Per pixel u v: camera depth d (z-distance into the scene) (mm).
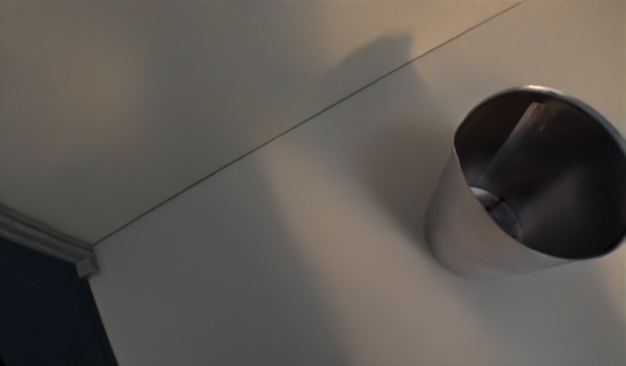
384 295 346
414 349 320
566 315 326
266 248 373
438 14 446
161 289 354
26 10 172
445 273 354
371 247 370
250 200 401
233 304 346
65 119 245
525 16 547
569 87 470
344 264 362
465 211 235
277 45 325
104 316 340
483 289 344
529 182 339
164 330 334
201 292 352
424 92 471
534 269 241
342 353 321
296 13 308
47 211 298
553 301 334
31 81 206
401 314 336
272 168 421
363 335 328
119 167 318
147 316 341
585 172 270
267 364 318
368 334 328
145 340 329
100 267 366
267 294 350
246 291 352
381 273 356
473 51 507
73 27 200
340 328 332
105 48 225
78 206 320
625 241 193
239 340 329
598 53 504
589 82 474
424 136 436
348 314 338
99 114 262
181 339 330
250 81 340
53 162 265
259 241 377
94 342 1022
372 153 427
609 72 484
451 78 482
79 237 354
